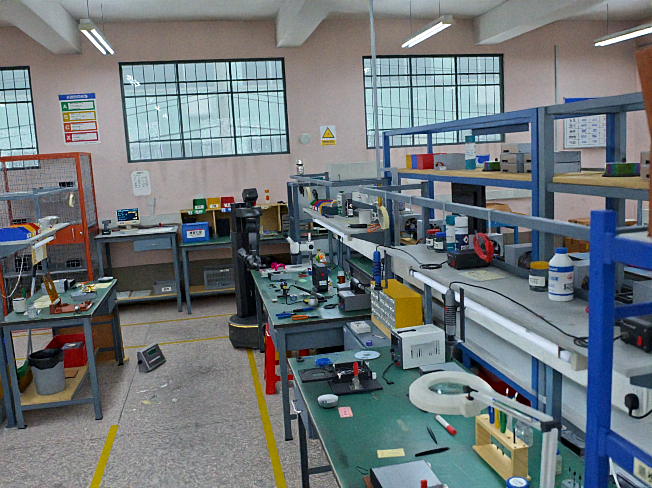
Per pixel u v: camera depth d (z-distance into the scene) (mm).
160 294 6943
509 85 7926
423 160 3476
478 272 2143
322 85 7404
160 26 6910
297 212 5199
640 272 4175
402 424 2092
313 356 2850
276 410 4013
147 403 4235
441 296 2850
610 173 1917
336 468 1820
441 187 7920
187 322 6336
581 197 8388
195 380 4641
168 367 4968
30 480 3231
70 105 6820
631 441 1006
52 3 5496
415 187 2832
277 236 6844
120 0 5876
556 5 5869
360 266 4884
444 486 1619
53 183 6899
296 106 7373
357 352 2879
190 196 7252
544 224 1264
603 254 1004
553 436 1089
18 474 3300
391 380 2502
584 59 8108
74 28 6444
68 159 6898
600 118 8269
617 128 2119
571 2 5626
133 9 6258
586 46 8088
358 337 3211
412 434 2013
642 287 1729
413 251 2681
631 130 8415
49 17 5347
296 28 6167
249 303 5513
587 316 1542
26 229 3886
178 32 6962
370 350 2897
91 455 3496
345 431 2063
